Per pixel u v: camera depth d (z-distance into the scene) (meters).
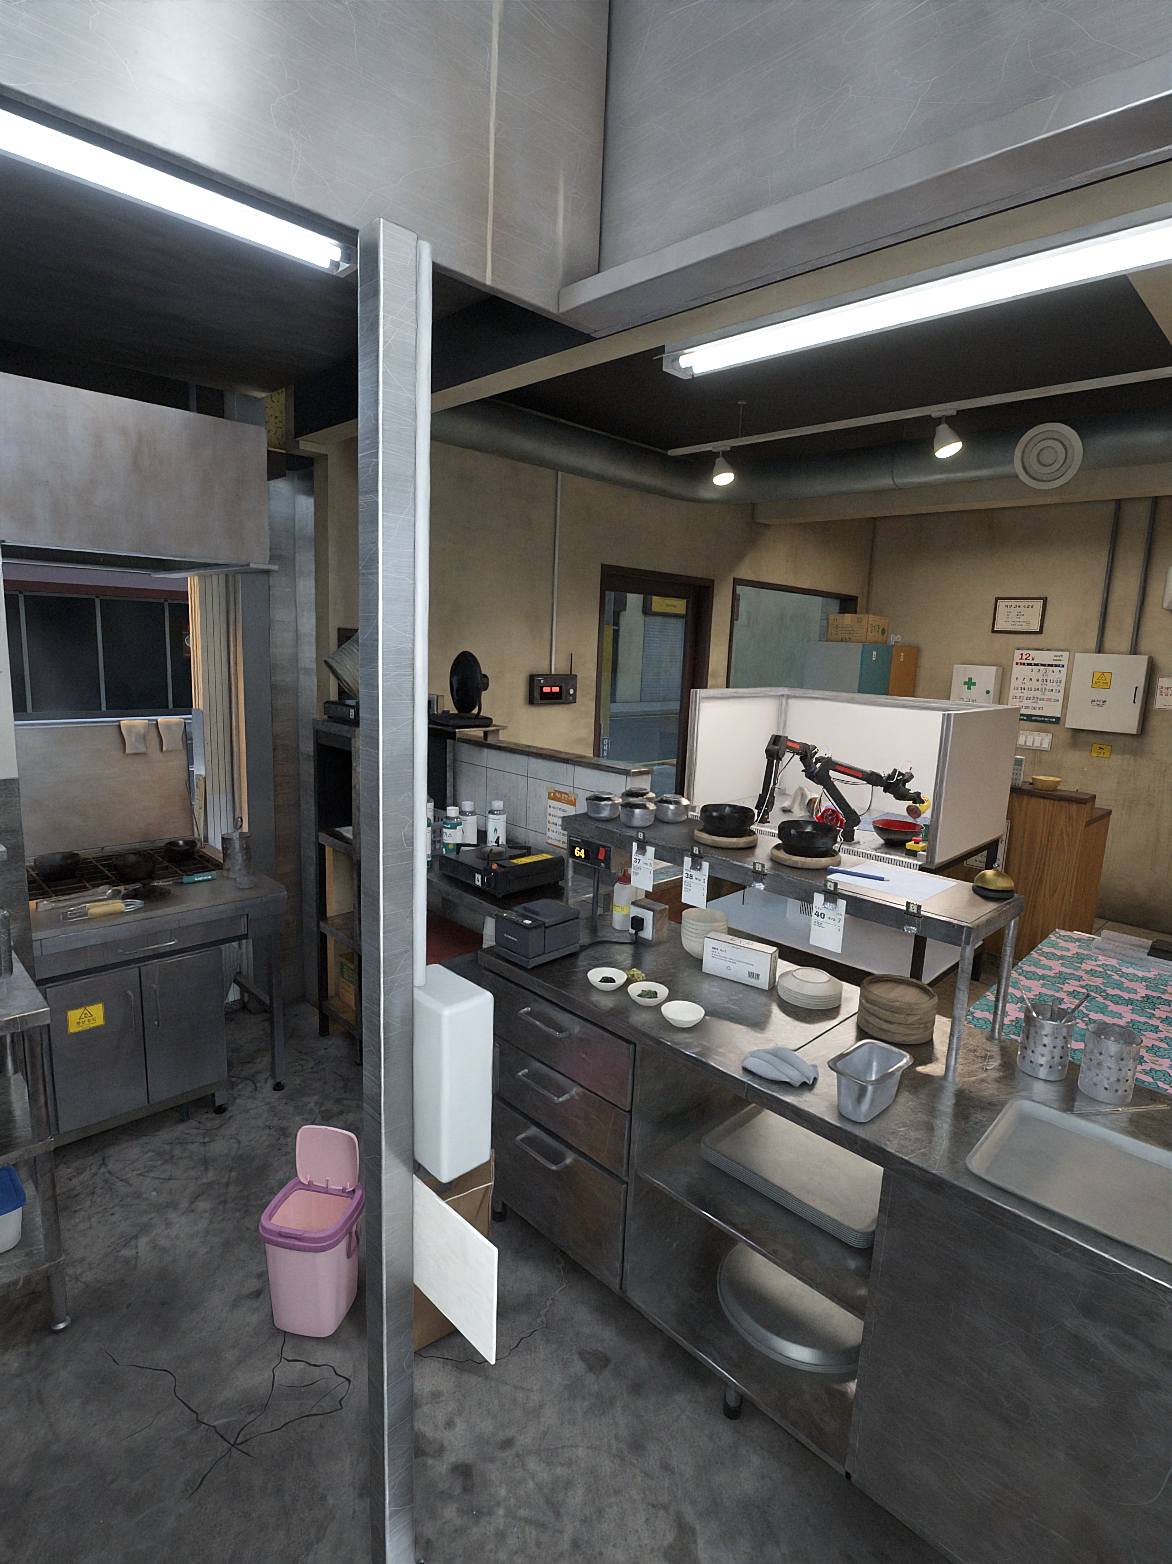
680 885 3.039
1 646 1.996
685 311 1.707
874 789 4.624
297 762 3.530
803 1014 1.918
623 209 0.664
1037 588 5.510
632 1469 1.659
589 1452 1.691
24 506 1.986
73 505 2.059
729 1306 1.894
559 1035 1.954
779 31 0.551
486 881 2.500
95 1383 1.788
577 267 0.670
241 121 0.474
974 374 3.017
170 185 1.553
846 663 5.585
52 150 1.419
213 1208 2.360
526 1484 1.619
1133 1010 2.183
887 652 5.745
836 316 1.670
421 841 0.618
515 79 0.601
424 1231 0.651
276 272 2.044
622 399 3.547
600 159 0.670
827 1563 1.494
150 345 2.618
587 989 2.006
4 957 1.740
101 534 2.114
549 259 0.649
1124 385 3.044
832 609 6.737
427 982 0.645
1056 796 4.061
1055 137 0.404
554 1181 2.079
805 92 0.542
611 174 0.669
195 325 2.429
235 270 2.040
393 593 0.559
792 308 1.736
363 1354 1.901
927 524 5.998
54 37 0.406
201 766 3.376
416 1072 0.635
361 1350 1.912
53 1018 2.386
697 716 4.299
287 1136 2.717
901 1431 1.446
